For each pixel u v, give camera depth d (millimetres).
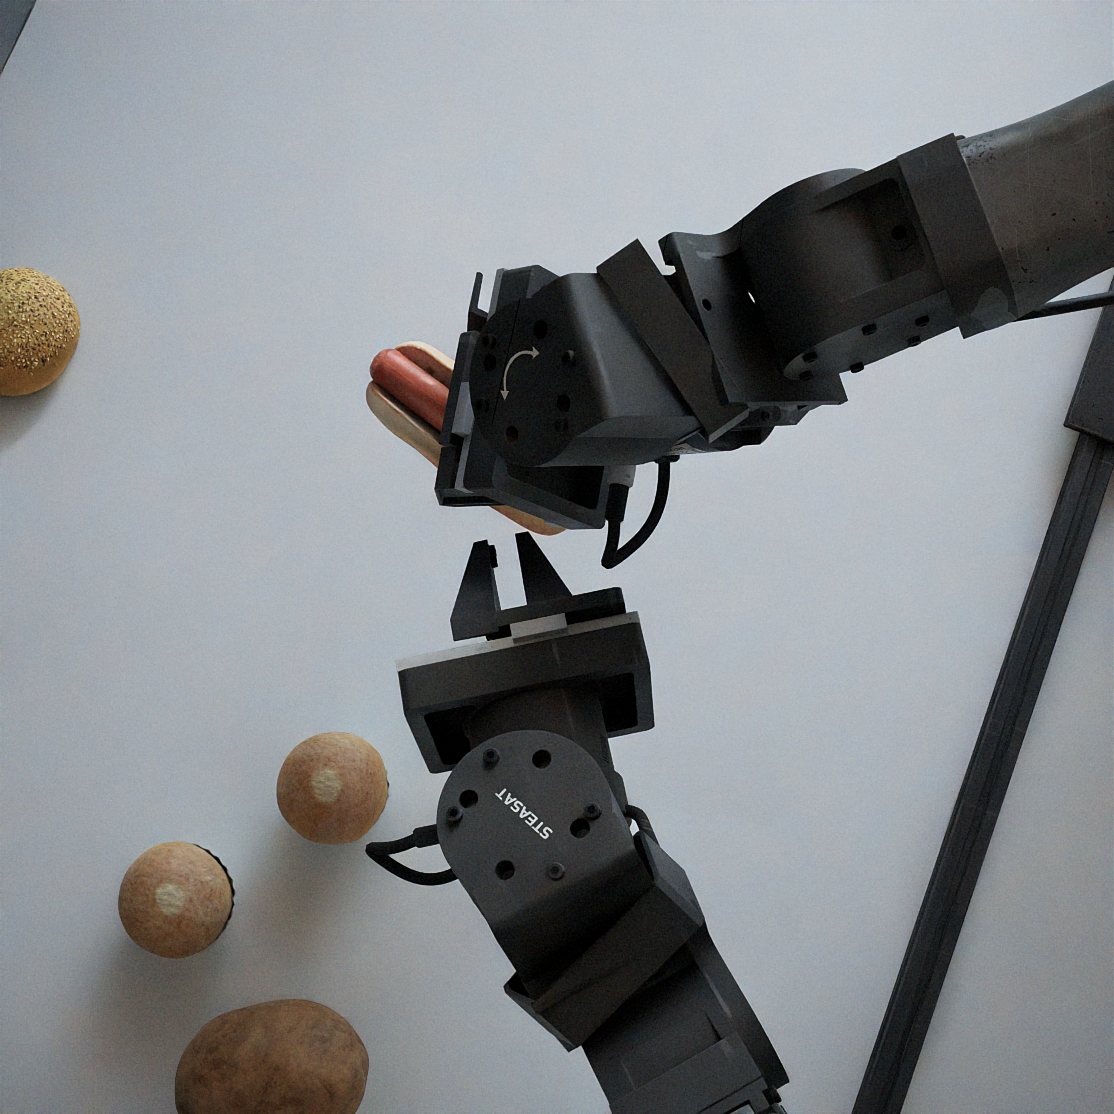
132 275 926
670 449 621
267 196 935
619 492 636
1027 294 526
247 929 853
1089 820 862
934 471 900
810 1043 840
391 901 855
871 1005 844
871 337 551
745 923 852
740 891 855
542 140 941
